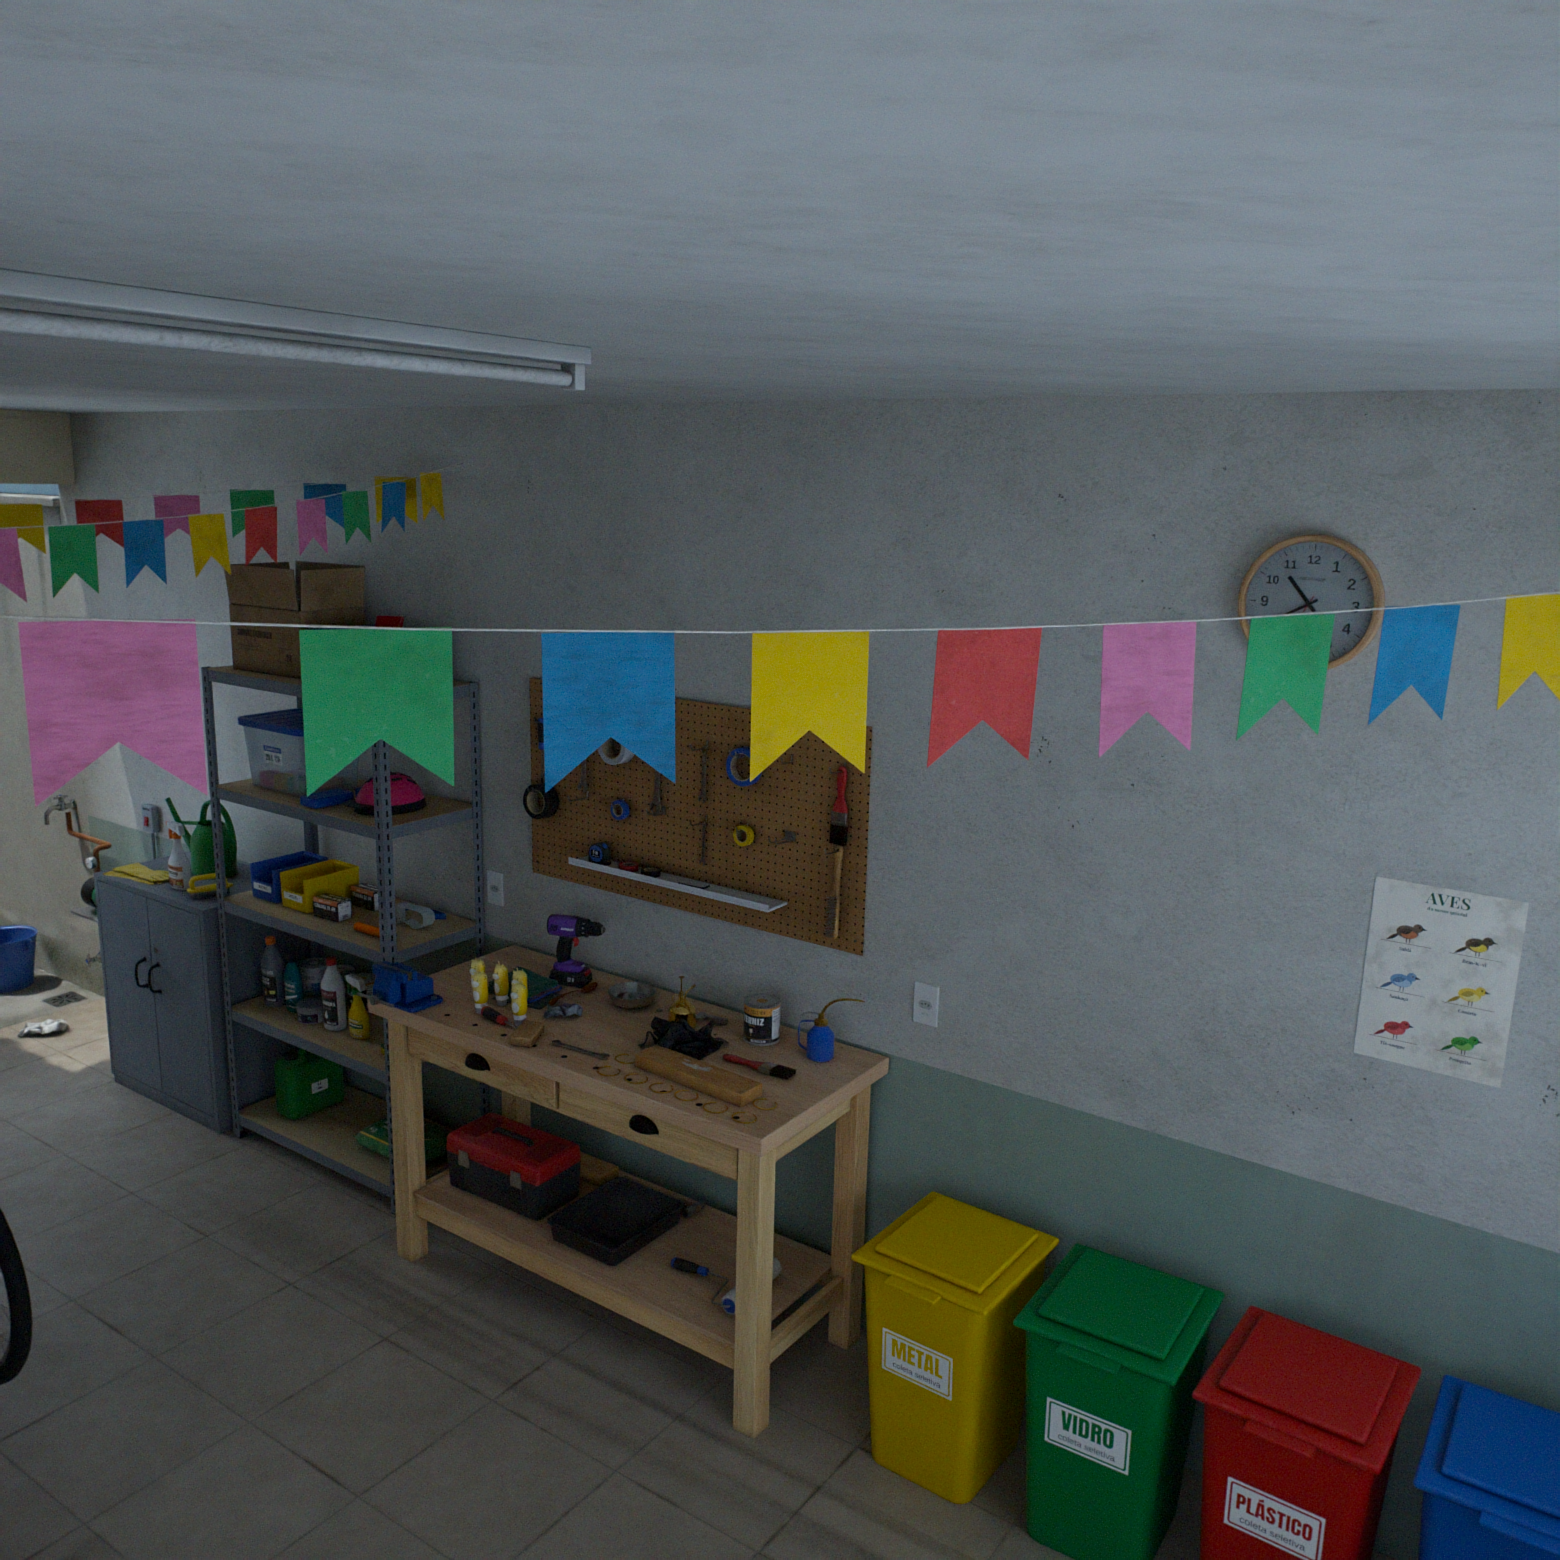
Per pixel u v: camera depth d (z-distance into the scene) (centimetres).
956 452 340.9
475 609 452.0
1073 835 339.9
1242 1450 286.4
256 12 63.7
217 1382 375.3
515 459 429.8
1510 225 107.0
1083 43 65.4
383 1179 465.3
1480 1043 292.5
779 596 379.7
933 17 62.3
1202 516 308.2
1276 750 307.4
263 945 517.9
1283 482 296.8
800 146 86.9
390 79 74.1
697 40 66.3
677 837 413.8
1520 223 106.1
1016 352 218.6
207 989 501.4
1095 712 331.1
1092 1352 302.5
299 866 493.8
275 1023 488.5
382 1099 528.5
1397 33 63.0
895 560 356.3
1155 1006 334.8
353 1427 358.9
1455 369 230.4
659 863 419.9
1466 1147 297.9
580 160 92.2
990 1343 326.0
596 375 290.3
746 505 381.0
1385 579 288.2
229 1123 517.6
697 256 131.1
